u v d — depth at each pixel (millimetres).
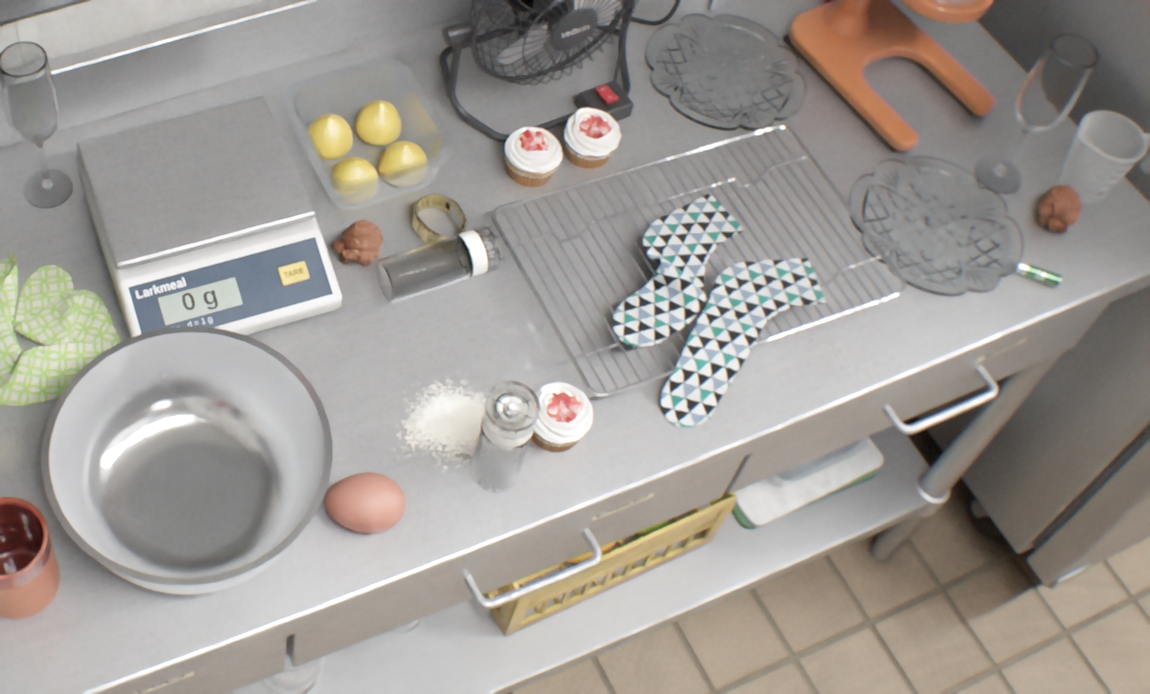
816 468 2088
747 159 1601
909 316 1496
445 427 1415
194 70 1676
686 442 1402
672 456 1393
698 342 1441
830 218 1581
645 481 1377
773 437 1424
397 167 1592
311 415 1329
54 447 1302
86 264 1545
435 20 1773
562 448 1384
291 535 1228
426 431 1413
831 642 2185
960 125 1671
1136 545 2275
